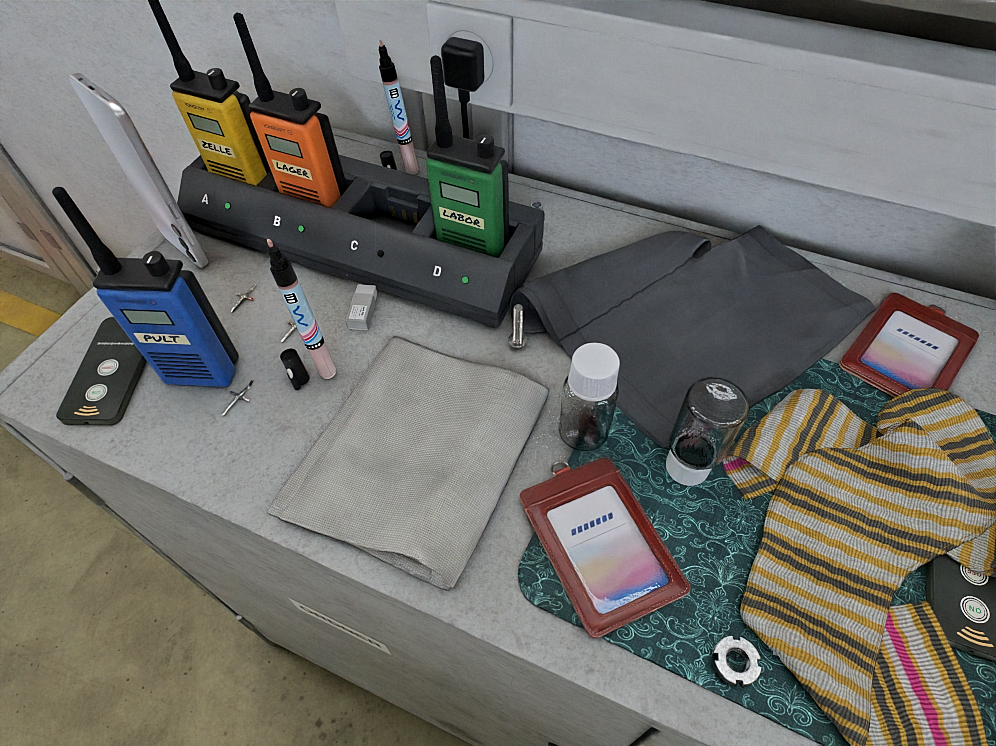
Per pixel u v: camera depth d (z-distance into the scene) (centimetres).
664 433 48.5
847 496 45.1
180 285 44.6
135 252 62.5
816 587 41.8
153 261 43.0
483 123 73.5
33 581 125.3
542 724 57.2
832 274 58.8
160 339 47.8
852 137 52.2
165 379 52.2
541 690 45.8
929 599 40.9
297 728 109.4
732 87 53.2
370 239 56.2
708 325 54.2
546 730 58.8
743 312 55.7
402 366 52.7
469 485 44.9
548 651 40.4
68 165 123.0
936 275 66.6
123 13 86.6
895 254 66.7
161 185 52.9
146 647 117.7
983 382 51.5
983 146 48.8
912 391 49.5
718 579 42.6
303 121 51.4
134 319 46.1
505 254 53.7
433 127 77.0
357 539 44.0
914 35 51.8
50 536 130.7
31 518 133.1
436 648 50.5
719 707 38.3
